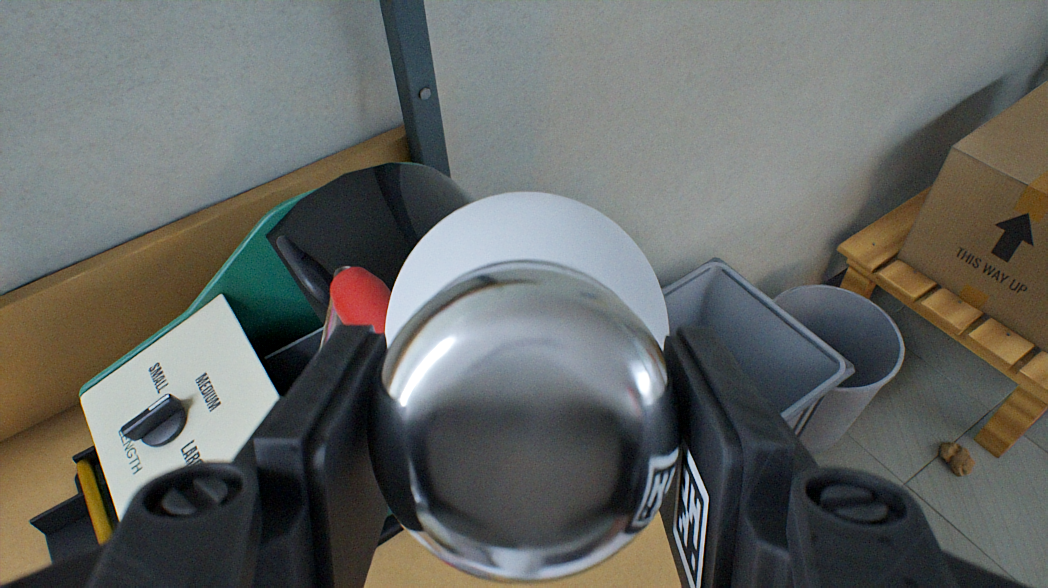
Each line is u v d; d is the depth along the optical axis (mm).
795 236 1536
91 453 533
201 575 61
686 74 982
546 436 89
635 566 574
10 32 511
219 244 683
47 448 671
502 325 88
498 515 90
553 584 567
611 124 955
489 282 93
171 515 70
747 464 78
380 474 93
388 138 728
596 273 138
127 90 580
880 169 1579
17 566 598
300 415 83
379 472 93
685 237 1260
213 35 592
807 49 1117
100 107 576
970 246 1410
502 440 89
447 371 89
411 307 146
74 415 694
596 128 943
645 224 1158
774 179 1320
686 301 1297
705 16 931
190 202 672
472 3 716
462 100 785
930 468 1553
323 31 645
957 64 1474
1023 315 1389
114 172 614
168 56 582
